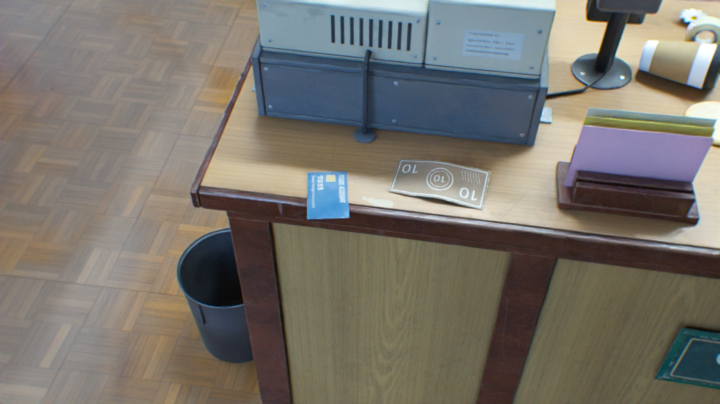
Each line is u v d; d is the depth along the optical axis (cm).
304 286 118.1
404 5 95.2
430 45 97.3
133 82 263.4
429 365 129.5
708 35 124.1
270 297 120.1
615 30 110.6
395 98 102.9
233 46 279.2
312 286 117.7
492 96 100.3
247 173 101.1
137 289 203.1
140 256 210.8
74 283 204.3
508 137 105.1
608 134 91.5
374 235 106.4
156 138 244.1
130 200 225.3
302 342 130.3
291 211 98.8
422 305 117.0
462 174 100.4
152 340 192.4
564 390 128.5
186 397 181.7
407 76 99.9
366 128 105.6
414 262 109.5
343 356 131.7
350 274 114.0
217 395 182.1
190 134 245.8
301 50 100.9
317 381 139.4
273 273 115.2
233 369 186.9
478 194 98.6
